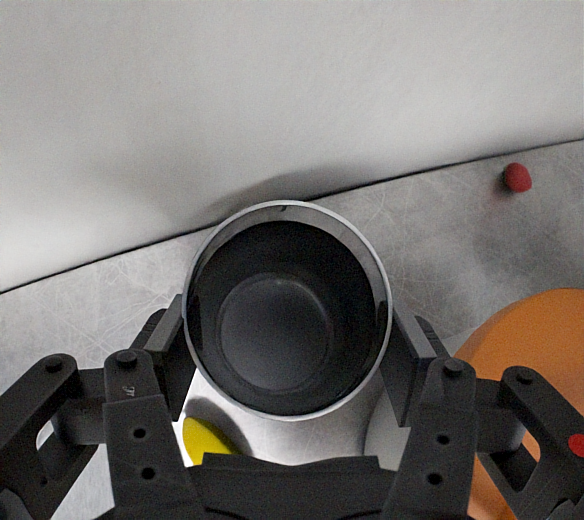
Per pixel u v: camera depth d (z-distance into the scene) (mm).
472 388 77
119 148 150
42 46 85
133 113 133
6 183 134
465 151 280
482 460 83
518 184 272
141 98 127
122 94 121
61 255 222
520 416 71
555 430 60
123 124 137
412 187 282
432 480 50
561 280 277
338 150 220
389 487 54
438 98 192
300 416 103
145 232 239
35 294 233
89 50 96
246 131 173
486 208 285
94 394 77
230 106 152
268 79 143
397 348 106
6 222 160
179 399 99
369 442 217
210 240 114
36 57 87
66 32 85
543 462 60
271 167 215
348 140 212
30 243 191
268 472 58
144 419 59
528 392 73
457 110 211
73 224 193
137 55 107
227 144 178
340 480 56
